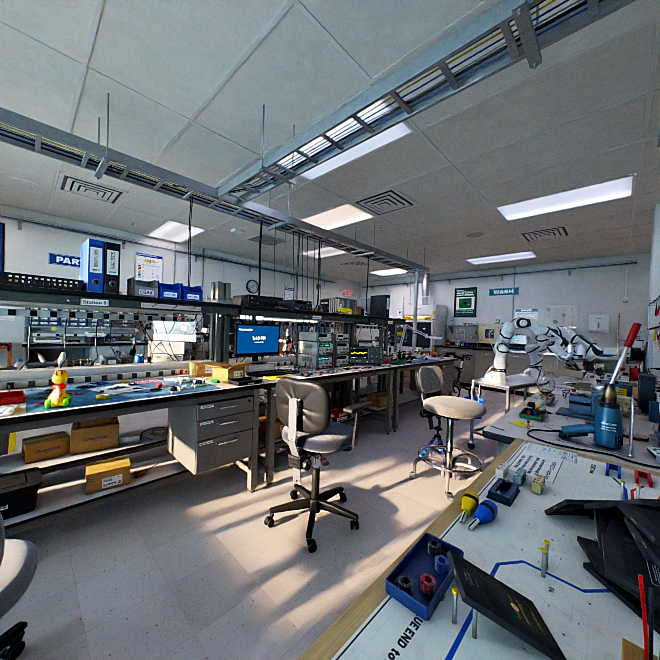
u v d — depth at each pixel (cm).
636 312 530.7
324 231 350.0
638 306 529.1
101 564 151.0
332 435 179.6
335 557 160.4
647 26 145.4
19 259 415.9
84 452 231.6
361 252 446.2
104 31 156.9
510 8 102.4
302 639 118.0
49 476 233.2
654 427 139.7
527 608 41.6
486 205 352.3
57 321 436.3
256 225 450.2
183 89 193.4
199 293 227.3
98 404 149.5
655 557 40.7
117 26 154.0
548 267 619.9
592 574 50.0
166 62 173.9
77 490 180.5
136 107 211.2
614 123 211.2
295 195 342.7
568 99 191.1
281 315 282.9
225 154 265.2
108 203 385.1
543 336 338.2
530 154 250.2
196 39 159.2
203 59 171.0
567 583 48.2
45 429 331.1
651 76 172.4
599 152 244.6
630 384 197.9
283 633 120.1
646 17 141.4
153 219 440.1
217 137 241.5
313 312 311.0
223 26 151.8
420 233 461.1
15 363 416.4
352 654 36.6
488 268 693.4
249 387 207.7
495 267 680.7
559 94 187.3
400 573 48.4
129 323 493.2
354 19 146.1
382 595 44.8
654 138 225.2
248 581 143.7
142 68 178.7
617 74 172.1
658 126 213.0
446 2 137.3
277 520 189.2
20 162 292.4
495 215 381.2
